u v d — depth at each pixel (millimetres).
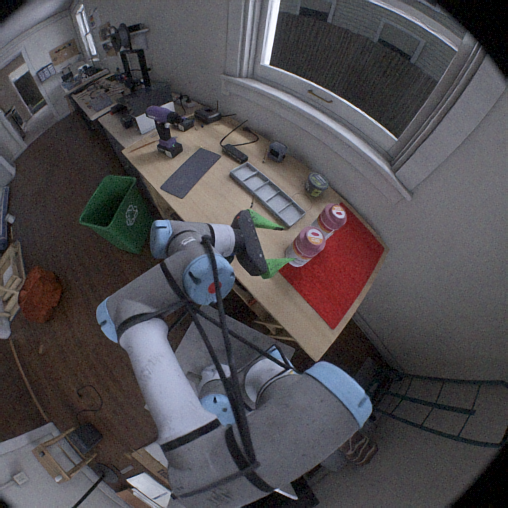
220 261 205
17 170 1806
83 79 1389
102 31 693
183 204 660
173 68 856
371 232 667
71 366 1042
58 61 1179
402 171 438
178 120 543
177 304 196
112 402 992
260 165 744
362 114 463
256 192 687
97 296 1254
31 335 1065
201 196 675
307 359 1181
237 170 721
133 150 758
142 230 1327
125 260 1363
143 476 752
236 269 589
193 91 946
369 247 637
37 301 954
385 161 497
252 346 192
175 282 207
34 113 2877
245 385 276
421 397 703
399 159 443
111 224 912
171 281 206
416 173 395
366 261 617
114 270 1331
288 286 578
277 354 324
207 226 308
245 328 510
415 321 740
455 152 231
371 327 1160
